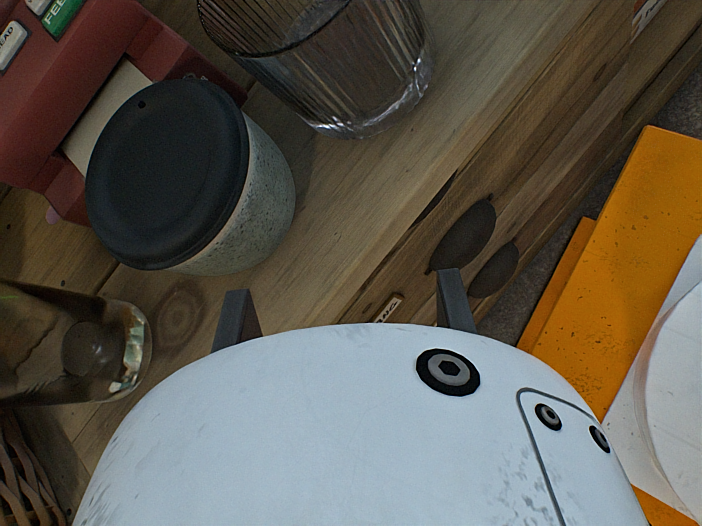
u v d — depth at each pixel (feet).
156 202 0.757
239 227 0.757
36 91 0.821
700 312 0.646
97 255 1.144
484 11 0.887
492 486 0.169
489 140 1.528
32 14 0.856
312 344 0.220
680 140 0.918
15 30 0.843
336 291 0.903
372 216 0.894
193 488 0.176
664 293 0.881
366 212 0.900
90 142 0.910
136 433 0.215
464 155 0.914
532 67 0.884
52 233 1.219
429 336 0.226
